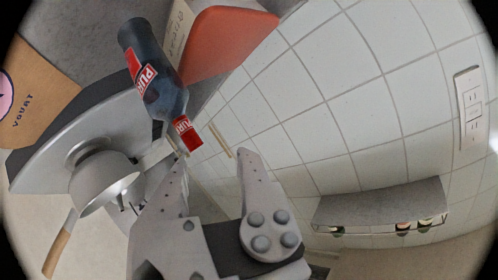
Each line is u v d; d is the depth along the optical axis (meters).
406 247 0.193
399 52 0.101
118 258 0.413
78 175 0.131
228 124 0.385
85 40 0.055
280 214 0.051
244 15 0.100
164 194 0.065
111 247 0.413
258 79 0.261
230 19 0.097
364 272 0.234
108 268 0.345
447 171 0.095
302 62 0.197
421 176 0.140
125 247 0.466
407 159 0.153
